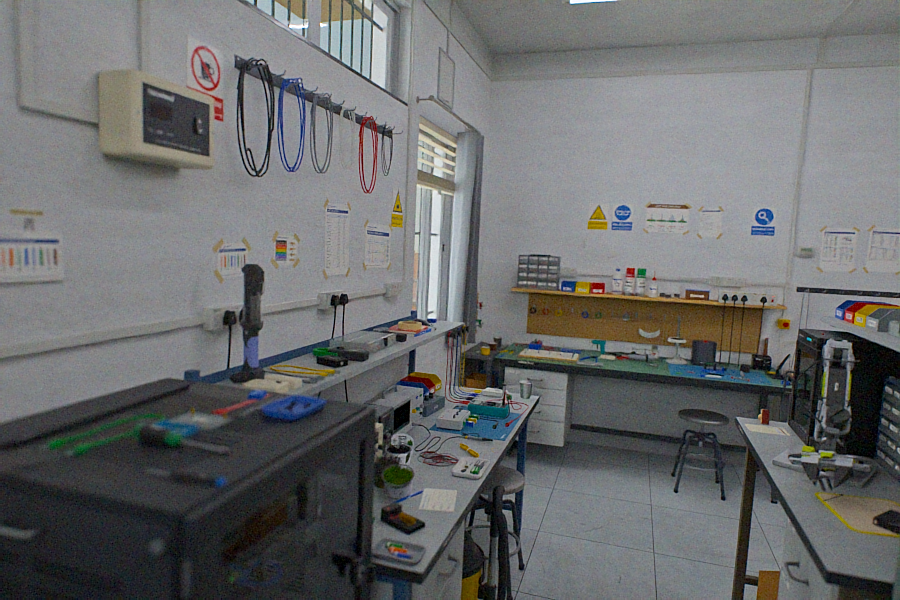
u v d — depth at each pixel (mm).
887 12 3540
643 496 3728
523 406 2908
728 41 4141
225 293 1809
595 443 4663
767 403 4274
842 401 1857
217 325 1728
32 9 1184
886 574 1330
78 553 867
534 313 4684
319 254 2329
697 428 4434
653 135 4355
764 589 2410
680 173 4321
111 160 1386
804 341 2289
